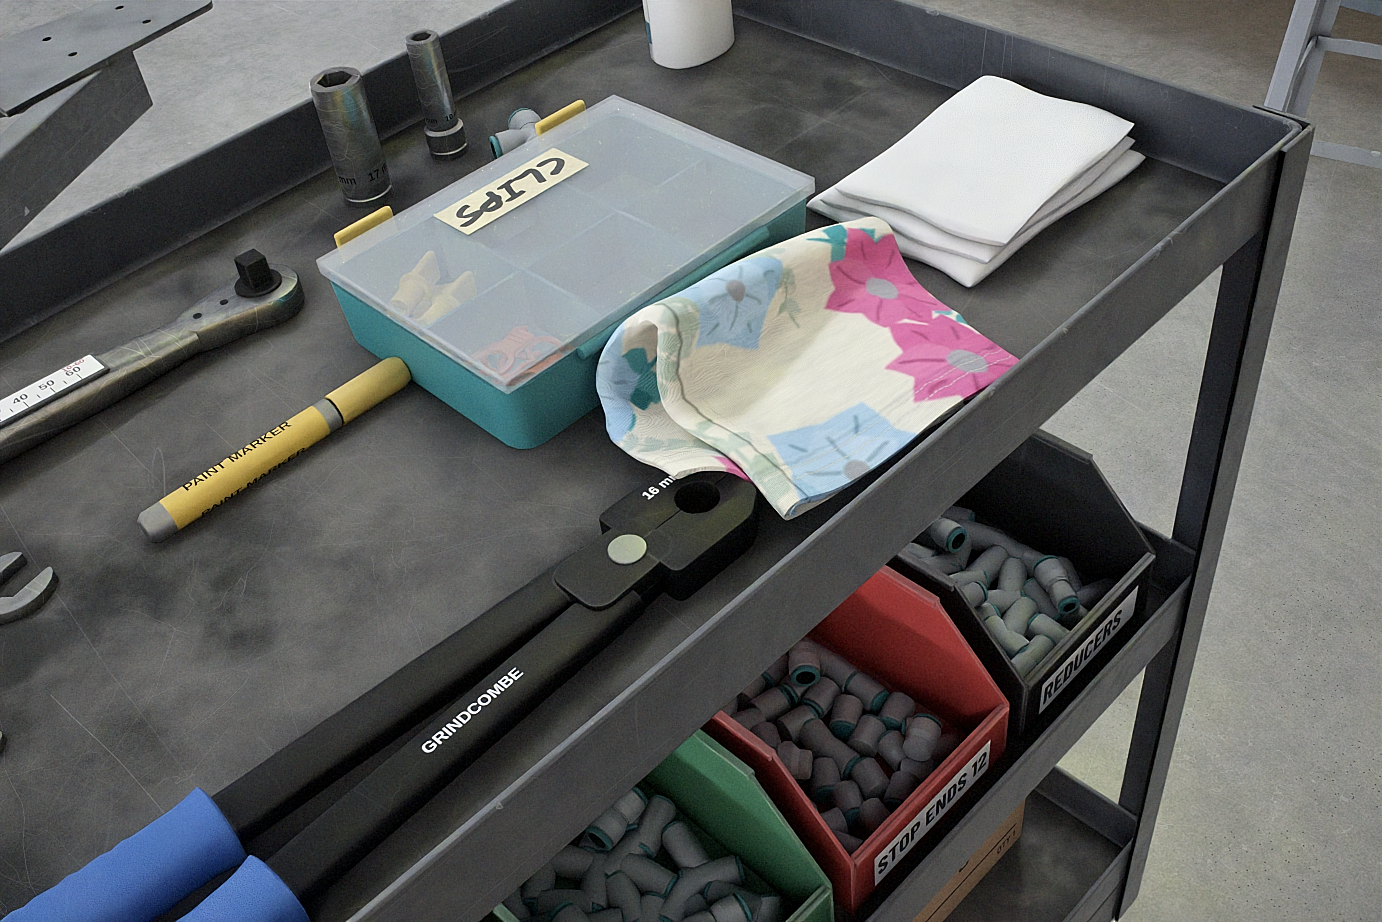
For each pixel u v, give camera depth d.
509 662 0.512
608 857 0.803
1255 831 1.363
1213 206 0.636
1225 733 1.451
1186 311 1.977
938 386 0.604
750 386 0.613
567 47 0.919
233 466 0.614
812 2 0.877
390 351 0.665
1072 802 1.171
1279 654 1.518
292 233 0.781
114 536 0.608
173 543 0.601
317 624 0.557
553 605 0.532
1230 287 0.769
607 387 0.617
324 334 0.705
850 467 0.579
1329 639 1.526
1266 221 0.691
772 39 0.897
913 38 0.832
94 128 1.905
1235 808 1.384
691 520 0.554
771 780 0.760
